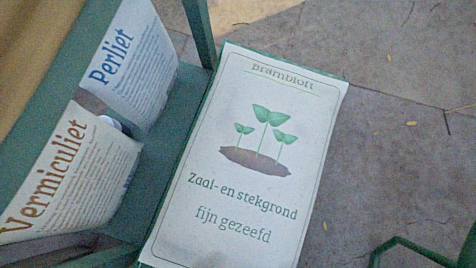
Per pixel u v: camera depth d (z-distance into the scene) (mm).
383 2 1256
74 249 962
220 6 1268
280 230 591
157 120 990
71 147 580
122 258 763
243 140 622
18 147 345
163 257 619
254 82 668
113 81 637
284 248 592
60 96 379
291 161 621
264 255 583
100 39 417
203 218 587
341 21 1237
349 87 1159
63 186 582
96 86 613
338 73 1176
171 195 618
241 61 700
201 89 1017
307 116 652
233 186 600
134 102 742
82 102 1161
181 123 985
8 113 308
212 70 1037
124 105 715
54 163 564
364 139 1103
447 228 1018
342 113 1131
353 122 1121
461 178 1061
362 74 1172
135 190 929
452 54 1186
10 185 355
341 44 1209
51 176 561
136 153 853
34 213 550
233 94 657
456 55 1185
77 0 345
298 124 642
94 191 697
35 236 579
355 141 1101
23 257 1019
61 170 570
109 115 997
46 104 361
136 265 715
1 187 346
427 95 1144
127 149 788
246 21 1246
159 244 604
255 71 684
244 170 607
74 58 381
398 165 1075
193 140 647
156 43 757
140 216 908
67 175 583
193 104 1003
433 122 1115
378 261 972
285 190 607
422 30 1217
